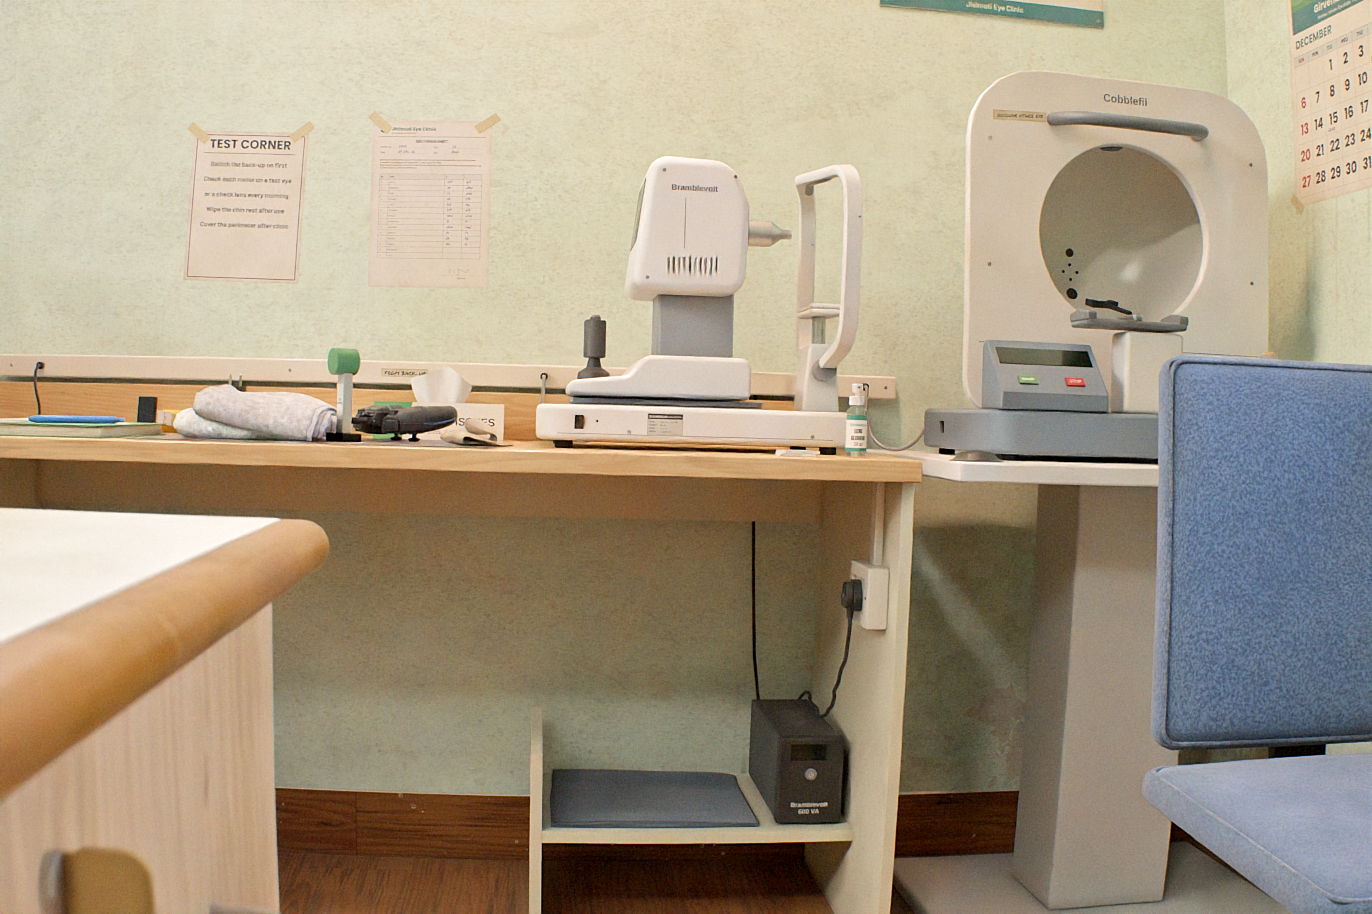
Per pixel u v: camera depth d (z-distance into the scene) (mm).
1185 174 2002
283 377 2209
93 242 2203
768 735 2080
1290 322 2170
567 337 2283
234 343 2232
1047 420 1848
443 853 2277
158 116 2206
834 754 1985
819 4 2303
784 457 1736
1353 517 1334
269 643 678
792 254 2313
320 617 2260
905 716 2358
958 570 2357
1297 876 965
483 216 2263
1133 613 1974
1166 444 1343
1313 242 2090
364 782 2276
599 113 2275
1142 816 1988
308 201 2236
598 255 2283
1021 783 2141
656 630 2312
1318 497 1331
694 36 2285
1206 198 2006
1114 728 1978
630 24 2275
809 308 1948
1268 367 1350
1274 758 1305
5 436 1645
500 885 2156
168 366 2190
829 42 2307
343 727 2270
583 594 2299
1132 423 1860
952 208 2336
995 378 1866
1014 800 2367
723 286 1911
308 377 2212
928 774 2365
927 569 2352
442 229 2257
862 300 2326
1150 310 2176
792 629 2334
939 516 2351
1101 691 1973
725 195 1905
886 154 2322
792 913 2064
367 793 2262
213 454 1669
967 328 1978
